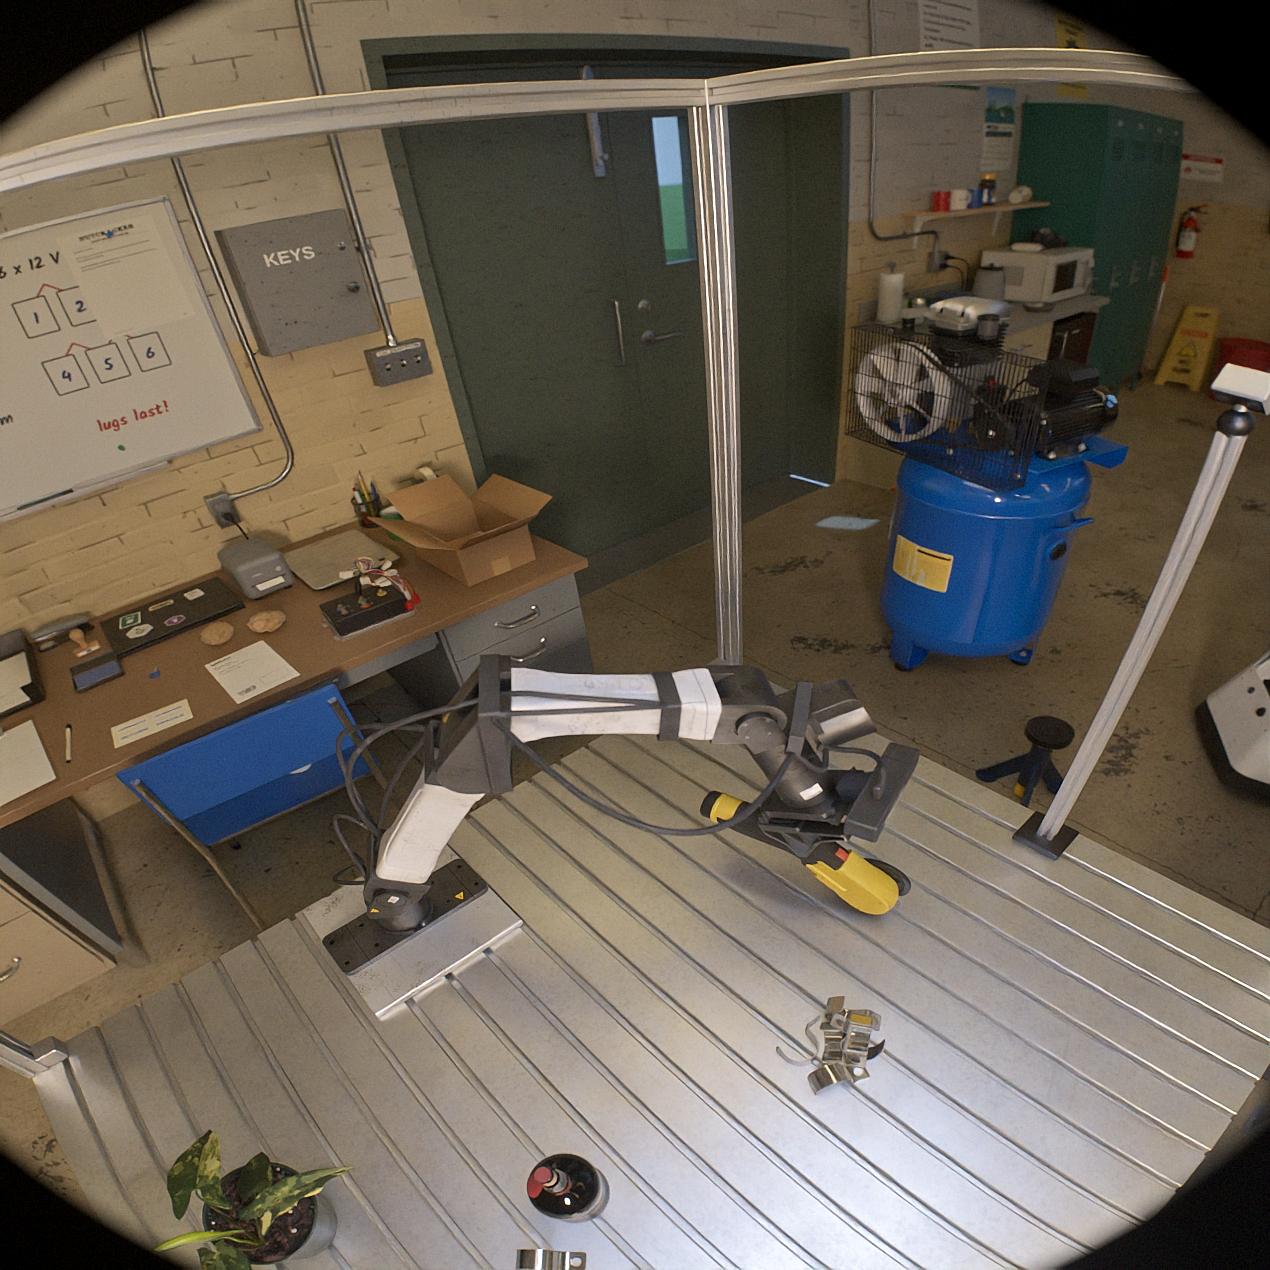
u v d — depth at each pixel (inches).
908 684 93.61
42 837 63.79
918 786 39.53
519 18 68.51
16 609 69.38
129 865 79.46
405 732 95.12
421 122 21.55
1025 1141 24.04
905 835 36.89
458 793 26.99
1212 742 75.52
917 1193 23.08
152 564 76.17
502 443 108.16
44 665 66.96
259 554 71.43
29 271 55.72
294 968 33.49
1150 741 80.66
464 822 40.51
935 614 85.80
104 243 58.27
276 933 35.25
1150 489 133.84
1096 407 68.48
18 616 69.81
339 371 78.43
